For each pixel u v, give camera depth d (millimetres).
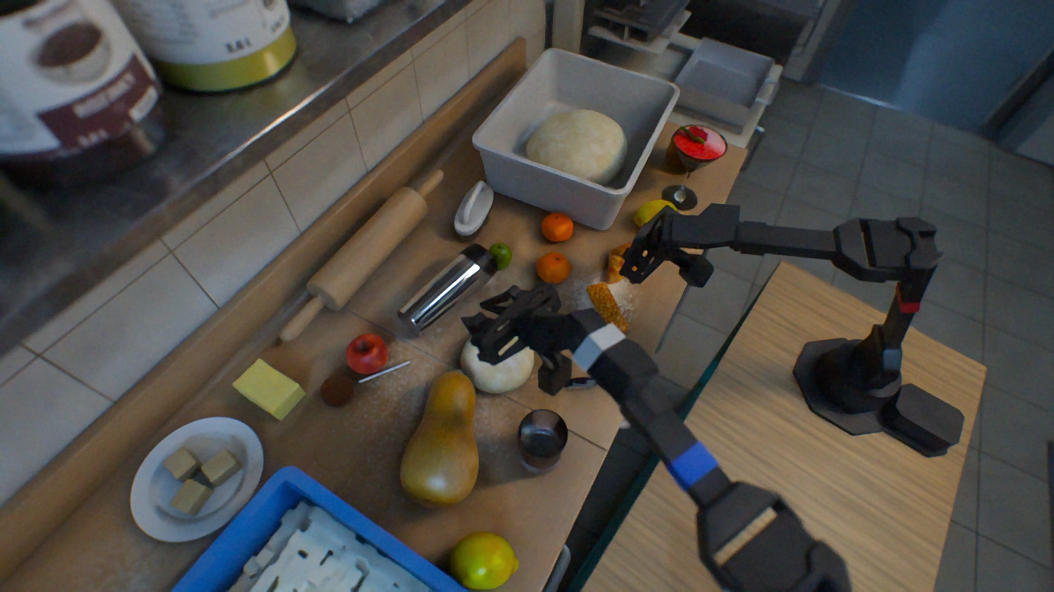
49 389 711
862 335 1138
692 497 535
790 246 765
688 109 1593
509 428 903
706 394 1037
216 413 888
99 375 768
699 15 1989
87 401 769
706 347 2020
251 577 706
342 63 596
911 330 1153
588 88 1354
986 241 2438
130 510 795
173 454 811
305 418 892
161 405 852
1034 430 1900
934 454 983
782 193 2542
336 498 701
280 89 562
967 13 3736
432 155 1274
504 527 812
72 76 404
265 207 916
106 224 443
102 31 417
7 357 647
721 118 1571
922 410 984
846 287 2230
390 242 1054
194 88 542
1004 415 1927
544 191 1139
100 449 784
